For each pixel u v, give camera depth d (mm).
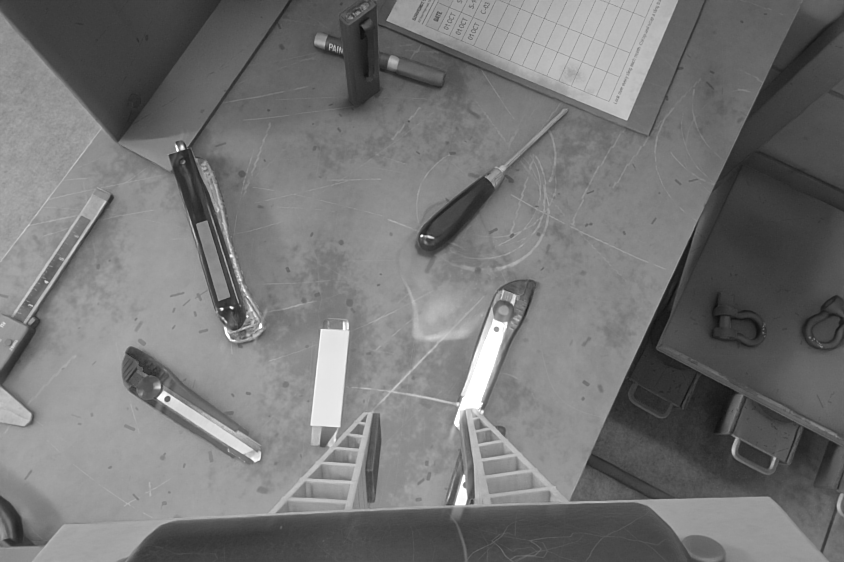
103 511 608
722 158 715
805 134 1124
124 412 630
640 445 1479
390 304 664
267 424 631
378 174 699
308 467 622
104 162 693
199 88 711
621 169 708
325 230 682
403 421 635
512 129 717
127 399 634
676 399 1423
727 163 1184
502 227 688
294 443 627
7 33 1690
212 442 617
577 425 639
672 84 736
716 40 751
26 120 1633
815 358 1079
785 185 1154
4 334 630
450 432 634
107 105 649
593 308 669
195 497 613
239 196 688
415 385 644
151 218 680
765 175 1158
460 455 621
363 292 666
